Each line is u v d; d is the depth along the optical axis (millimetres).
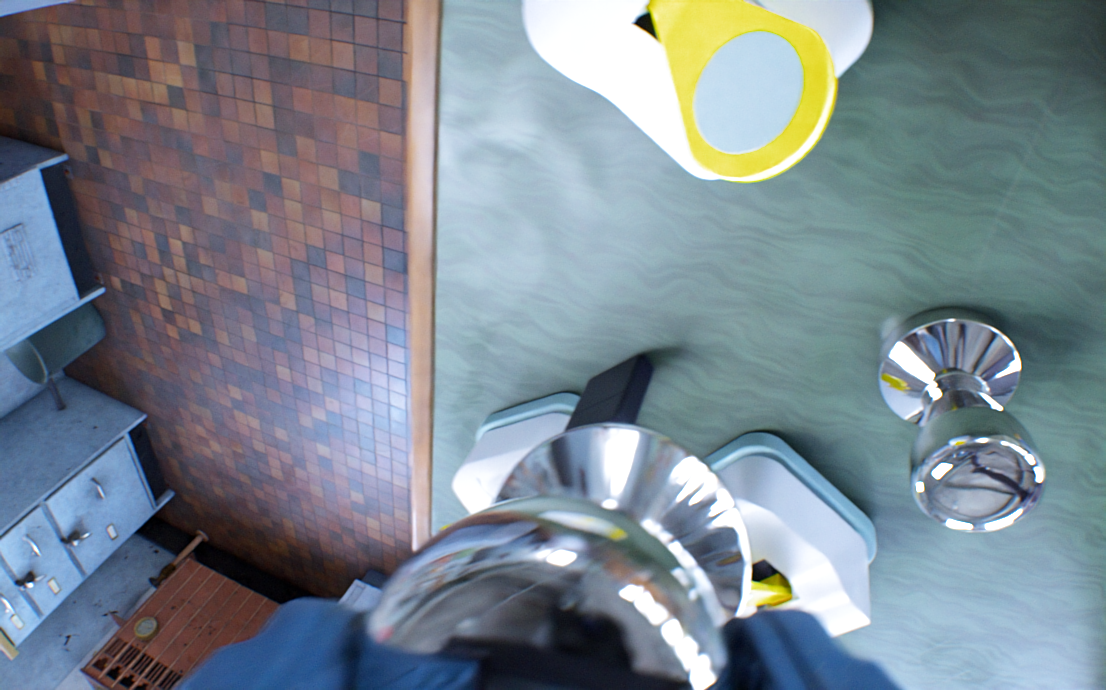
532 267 315
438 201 313
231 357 1878
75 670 2121
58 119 1610
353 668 69
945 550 319
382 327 1589
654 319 306
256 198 1506
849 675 60
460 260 327
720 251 277
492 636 61
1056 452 269
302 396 1854
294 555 2418
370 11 1161
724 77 168
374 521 2078
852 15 172
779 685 60
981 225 233
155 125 1496
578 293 313
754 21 162
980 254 239
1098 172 208
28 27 1474
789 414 309
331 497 2093
